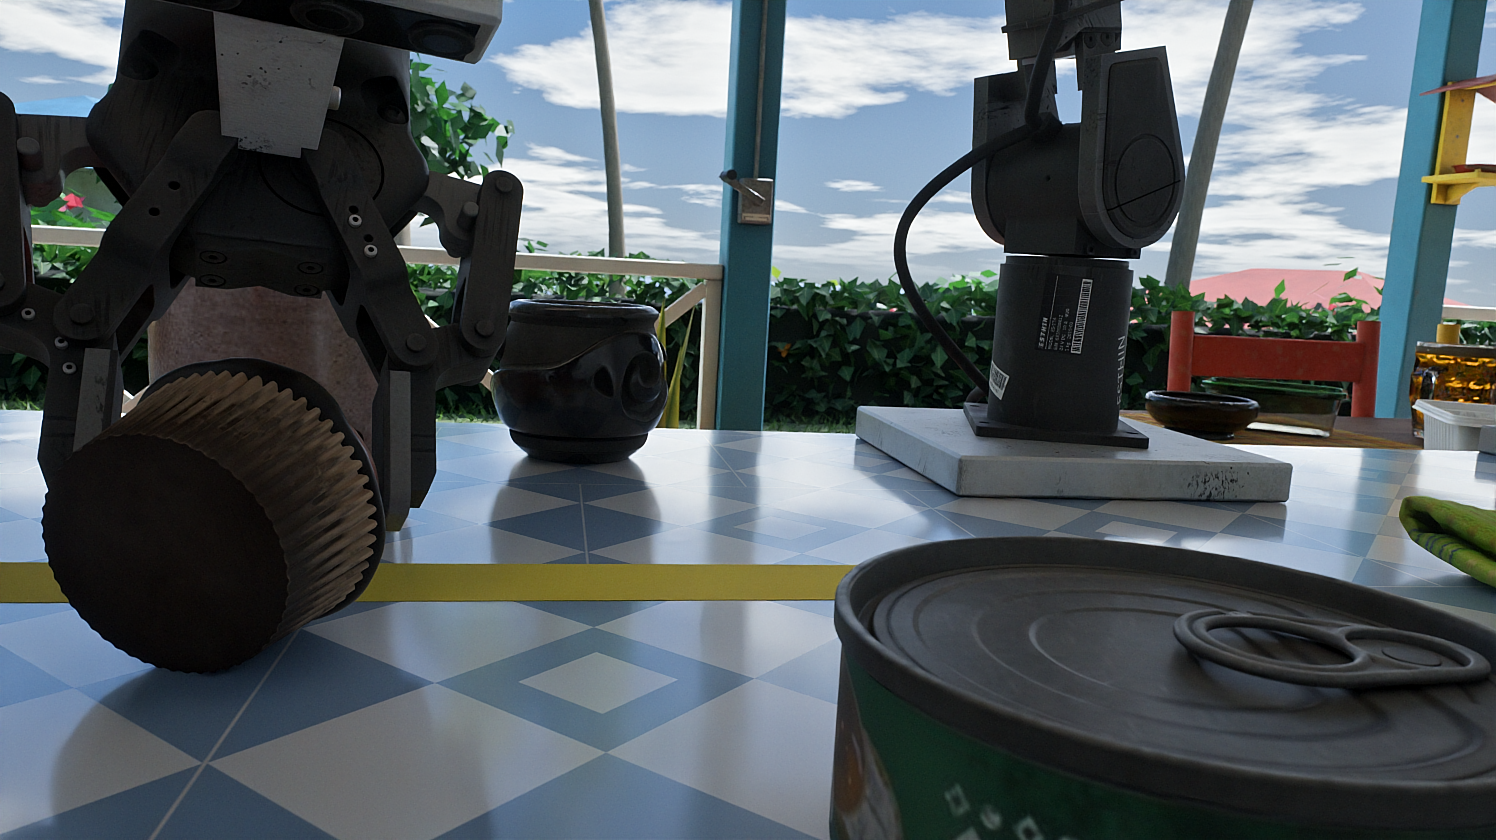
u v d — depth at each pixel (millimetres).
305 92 260
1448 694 144
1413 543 410
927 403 7201
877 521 397
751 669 242
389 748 194
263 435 218
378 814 171
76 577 218
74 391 241
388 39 245
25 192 259
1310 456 626
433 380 279
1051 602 179
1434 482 557
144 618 219
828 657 252
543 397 455
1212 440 1300
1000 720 120
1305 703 141
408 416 268
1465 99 3021
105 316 245
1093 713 132
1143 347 7548
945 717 126
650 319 479
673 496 421
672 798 181
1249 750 124
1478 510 373
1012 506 437
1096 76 465
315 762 187
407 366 274
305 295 290
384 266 275
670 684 231
